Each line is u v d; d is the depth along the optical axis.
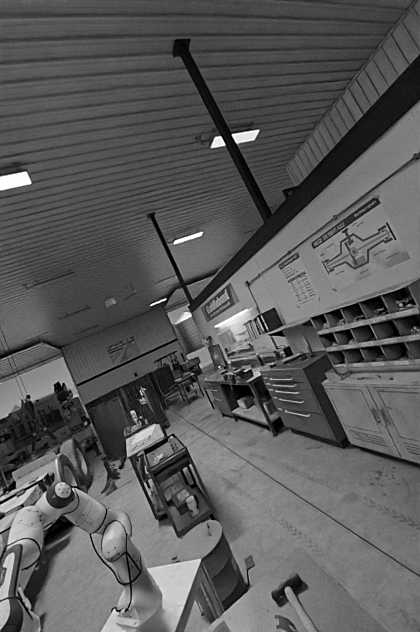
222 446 4.657
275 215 3.321
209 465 4.191
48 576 3.256
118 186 6.119
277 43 4.464
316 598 0.866
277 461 3.428
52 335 15.534
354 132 2.167
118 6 3.082
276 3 3.831
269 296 4.123
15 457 7.340
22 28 2.883
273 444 3.900
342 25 4.663
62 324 14.354
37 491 3.643
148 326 21.634
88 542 3.611
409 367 2.226
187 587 1.200
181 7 3.373
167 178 6.656
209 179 7.559
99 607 2.428
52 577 3.199
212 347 7.227
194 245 12.167
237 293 4.964
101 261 9.316
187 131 5.478
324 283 3.084
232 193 8.975
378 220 2.291
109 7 3.054
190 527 2.682
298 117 6.669
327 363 3.183
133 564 1.173
